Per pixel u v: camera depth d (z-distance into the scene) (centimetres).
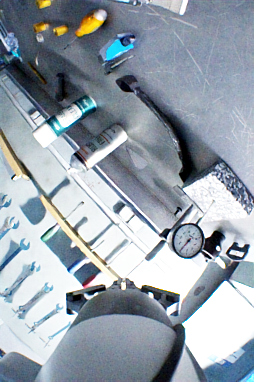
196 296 53.0
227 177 21.9
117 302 7.3
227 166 22.6
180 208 49.8
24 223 54.3
